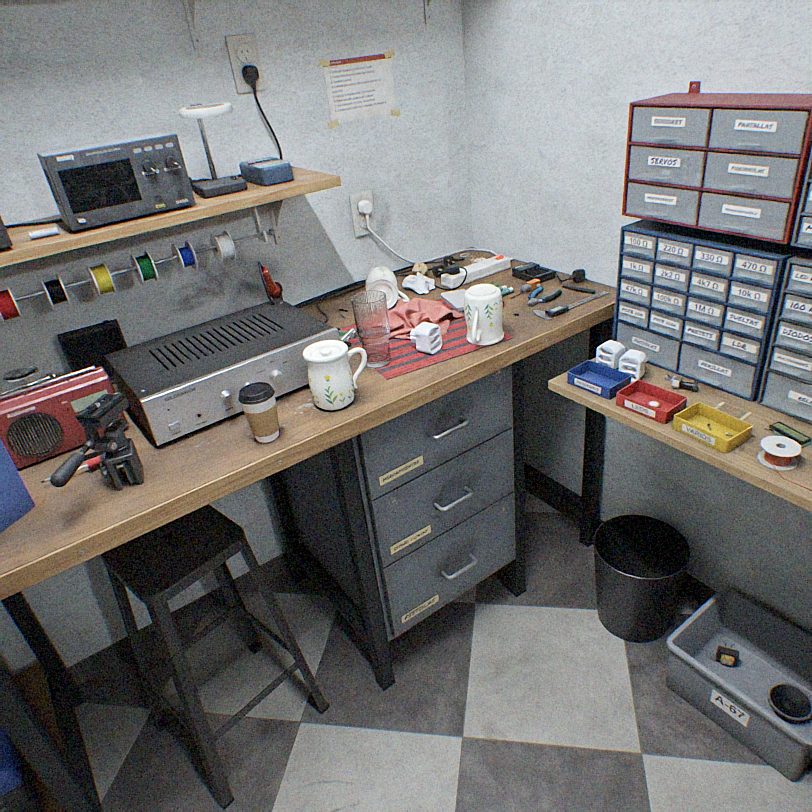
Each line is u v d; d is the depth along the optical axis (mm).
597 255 1698
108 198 1200
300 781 1534
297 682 1771
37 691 1619
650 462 1827
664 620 1736
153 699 1649
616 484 1980
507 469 1654
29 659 1722
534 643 1805
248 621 1803
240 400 1136
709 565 1792
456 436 1486
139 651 1553
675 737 1536
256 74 1476
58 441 1202
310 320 1396
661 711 1596
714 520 1716
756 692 1610
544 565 2057
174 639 1289
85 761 1462
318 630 1920
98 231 1195
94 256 1447
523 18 1603
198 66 1428
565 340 1922
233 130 1523
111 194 1200
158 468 1148
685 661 1552
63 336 1393
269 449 1166
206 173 1524
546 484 2173
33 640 1624
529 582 2001
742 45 1217
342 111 1666
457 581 1709
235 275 1662
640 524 1823
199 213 1289
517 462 1695
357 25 1606
